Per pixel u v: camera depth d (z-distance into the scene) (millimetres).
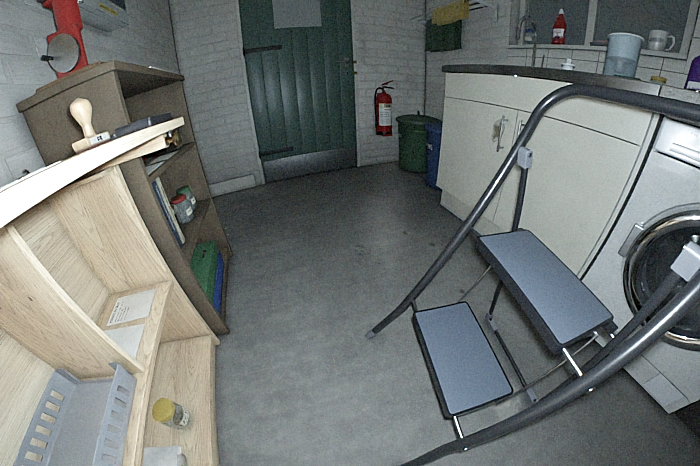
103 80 289
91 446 179
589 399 433
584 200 588
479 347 478
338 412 566
